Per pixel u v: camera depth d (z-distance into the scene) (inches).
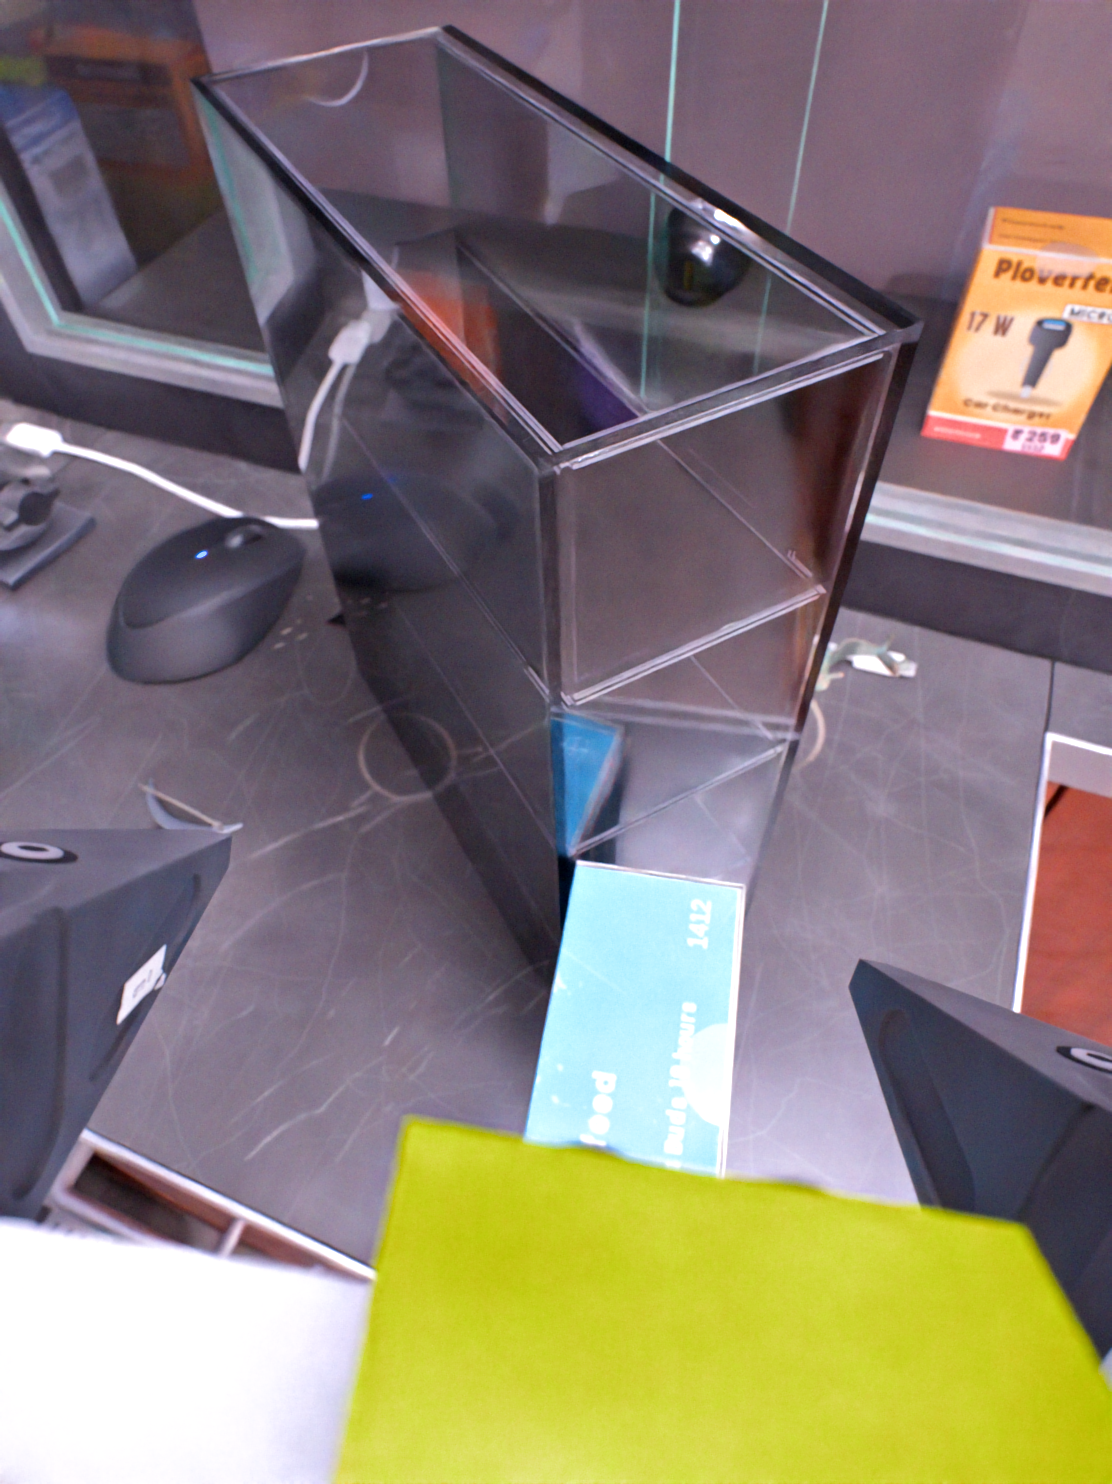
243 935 13.01
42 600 17.30
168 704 15.64
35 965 2.93
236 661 16.18
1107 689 15.14
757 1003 12.17
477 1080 11.69
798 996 12.20
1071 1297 3.12
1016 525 15.16
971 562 14.73
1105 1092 3.55
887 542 15.06
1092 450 16.41
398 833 13.94
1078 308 14.34
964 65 16.62
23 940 2.73
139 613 15.60
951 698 15.14
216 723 15.35
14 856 3.50
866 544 15.29
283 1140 11.33
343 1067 11.85
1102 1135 3.17
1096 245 14.04
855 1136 11.13
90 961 3.30
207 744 15.09
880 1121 11.22
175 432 19.86
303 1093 11.67
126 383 19.29
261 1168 11.15
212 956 12.84
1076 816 16.46
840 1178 10.85
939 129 17.45
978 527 14.87
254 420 18.66
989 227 14.54
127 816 14.30
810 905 12.99
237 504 18.81
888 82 17.22
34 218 18.96
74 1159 15.19
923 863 13.33
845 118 17.89
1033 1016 21.99
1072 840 16.96
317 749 14.95
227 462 19.68
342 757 14.84
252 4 20.58
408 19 19.57
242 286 21.06
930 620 15.95
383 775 14.60
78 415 20.70
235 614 15.89
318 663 16.09
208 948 12.91
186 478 19.39
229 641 15.93
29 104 18.21
